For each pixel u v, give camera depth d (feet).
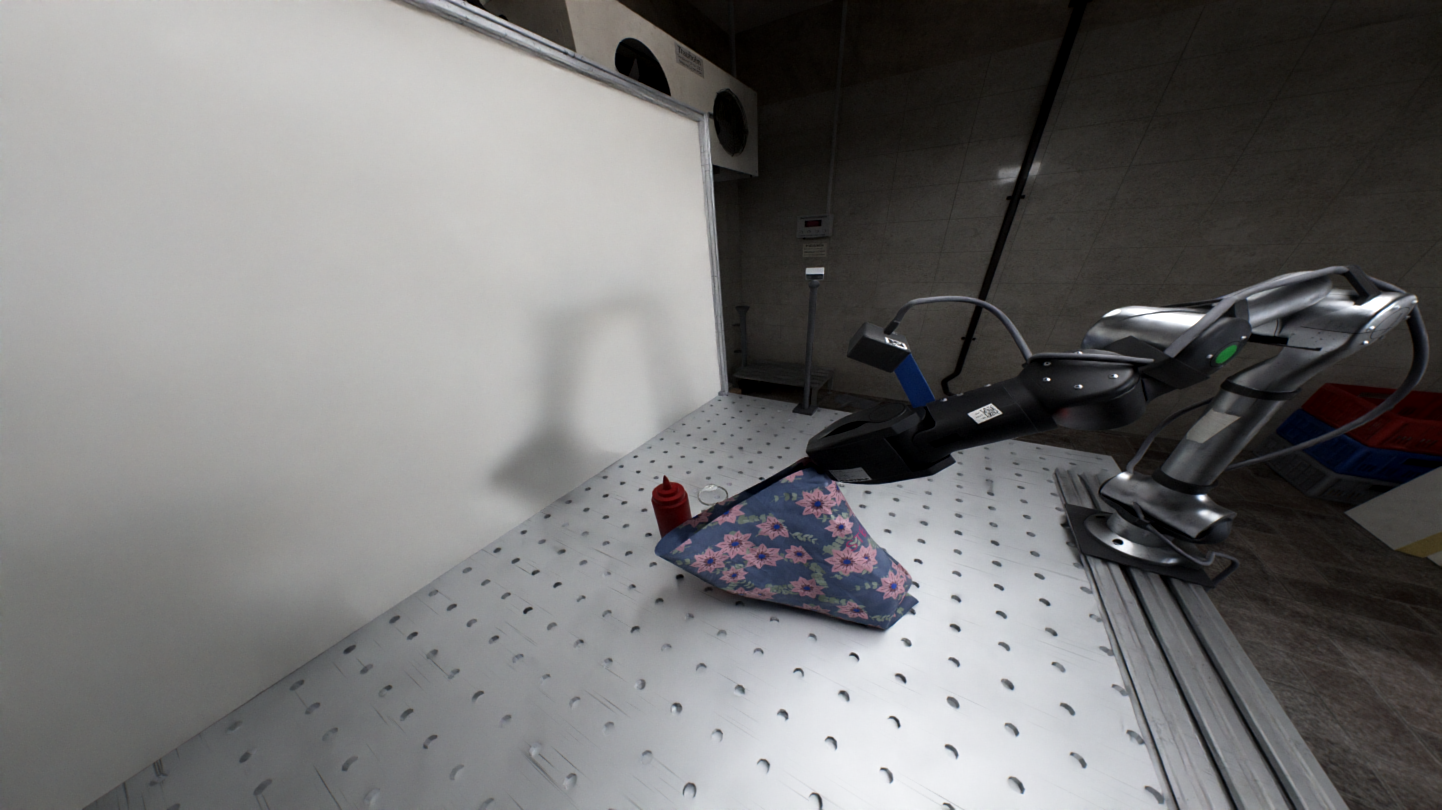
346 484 1.517
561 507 2.422
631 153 2.327
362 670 1.520
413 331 1.585
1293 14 3.936
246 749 1.282
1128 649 1.393
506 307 1.896
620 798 1.130
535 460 2.270
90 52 0.899
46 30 0.852
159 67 0.976
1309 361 1.166
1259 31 4.075
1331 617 3.439
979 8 4.930
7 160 0.851
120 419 1.050
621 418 2.843
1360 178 4.254
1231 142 4.534
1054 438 6.580
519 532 2.222
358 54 1.265
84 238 0.946
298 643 1.509
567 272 2.145
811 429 3.278
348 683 1.469
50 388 0.955
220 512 1.249
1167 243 5.218
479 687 1.436
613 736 1.274
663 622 1.653
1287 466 5.306
